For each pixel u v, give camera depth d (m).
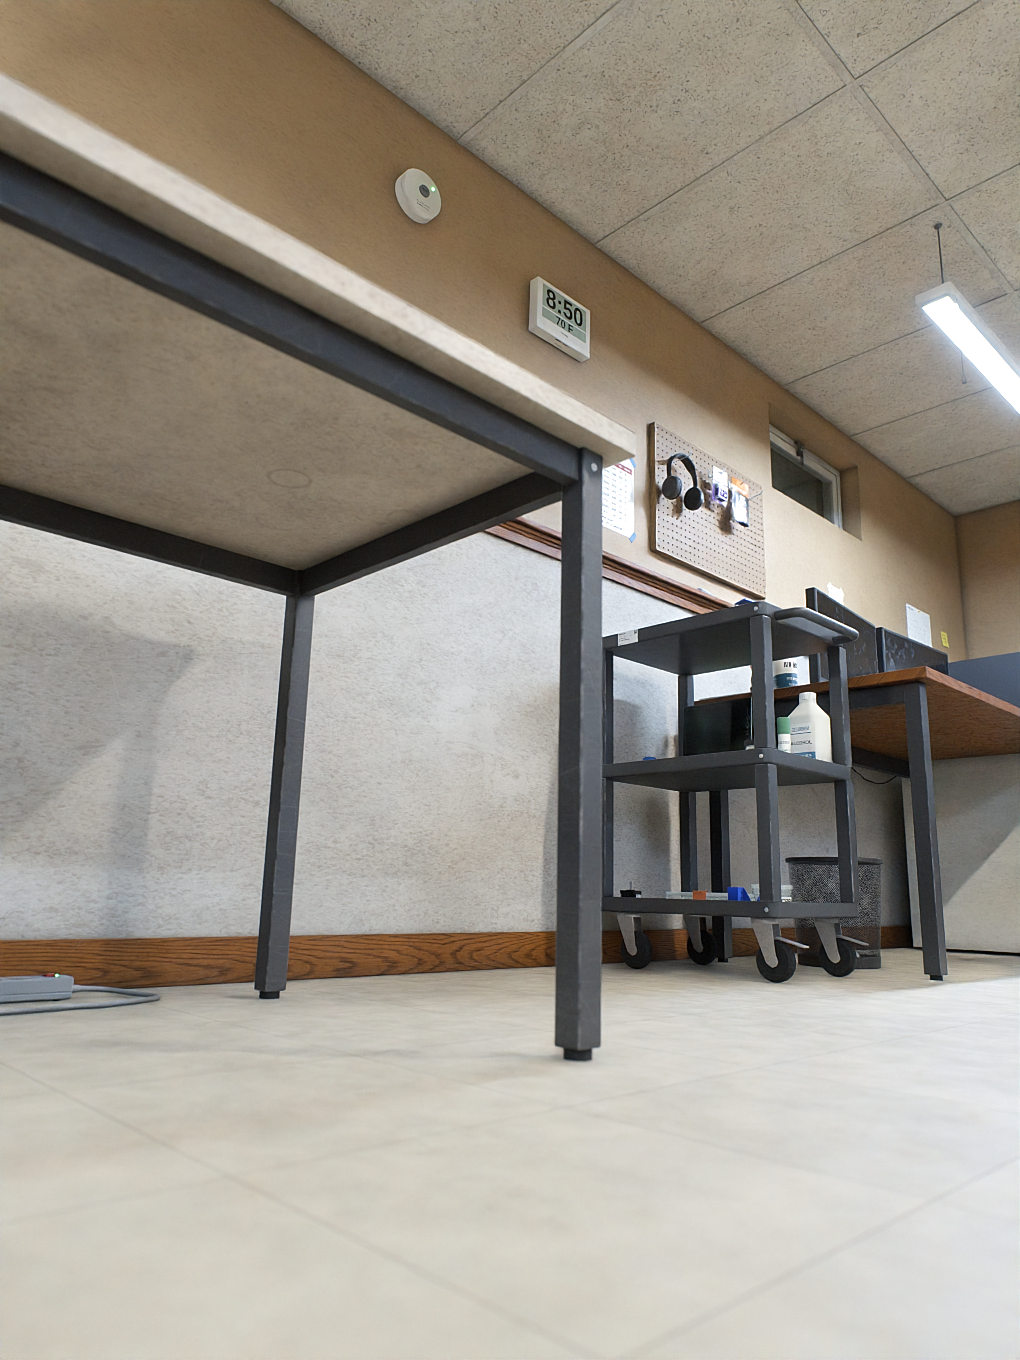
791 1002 1.600
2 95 0.664
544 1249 0.465
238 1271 0.429
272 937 1.468
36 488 1.299
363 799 1.937
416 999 1.502
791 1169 0.613
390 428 1.103
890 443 4.361
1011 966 2.677
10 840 1.458
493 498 1.256
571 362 2.898
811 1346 0.371
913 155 2.675
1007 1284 0.437
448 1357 0.355
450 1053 1.015
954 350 3.613
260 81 2.201
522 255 2.803
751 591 3.431
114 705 1.602
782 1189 0.571
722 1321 0.391
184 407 1.067
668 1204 0.538
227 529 1.431
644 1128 0.711
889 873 3.619
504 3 2.249
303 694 1.571
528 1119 0.730
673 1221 0.510
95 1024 1.154
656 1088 0.859
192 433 1.128
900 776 3.550
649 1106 0.785
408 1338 0.369
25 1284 0.409
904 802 3.584
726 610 2.152
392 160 2.473
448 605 2.183
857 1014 1.456
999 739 3.050
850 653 3.110
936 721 2.774
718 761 2.097
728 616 2.145
